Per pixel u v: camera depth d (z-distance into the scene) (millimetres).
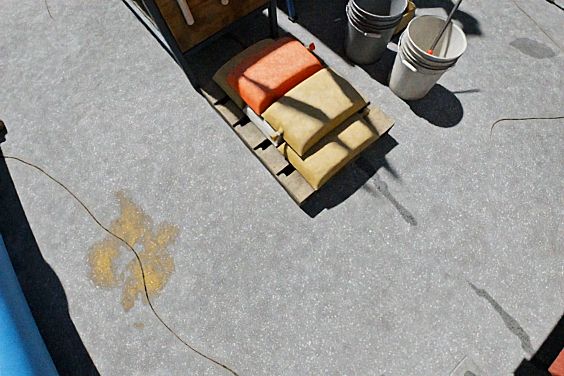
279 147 1187
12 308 926
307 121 1042
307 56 1157
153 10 972
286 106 1071
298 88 1096
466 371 987
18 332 886
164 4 964
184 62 1284
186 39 1162
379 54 1435
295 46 1170
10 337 854
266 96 1112
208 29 1199
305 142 1045
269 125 1165
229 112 1288
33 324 972
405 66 1226
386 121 1239
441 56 1284
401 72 1278
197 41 1212
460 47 1131
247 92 1125
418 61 1134
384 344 1051
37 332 966
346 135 1117
